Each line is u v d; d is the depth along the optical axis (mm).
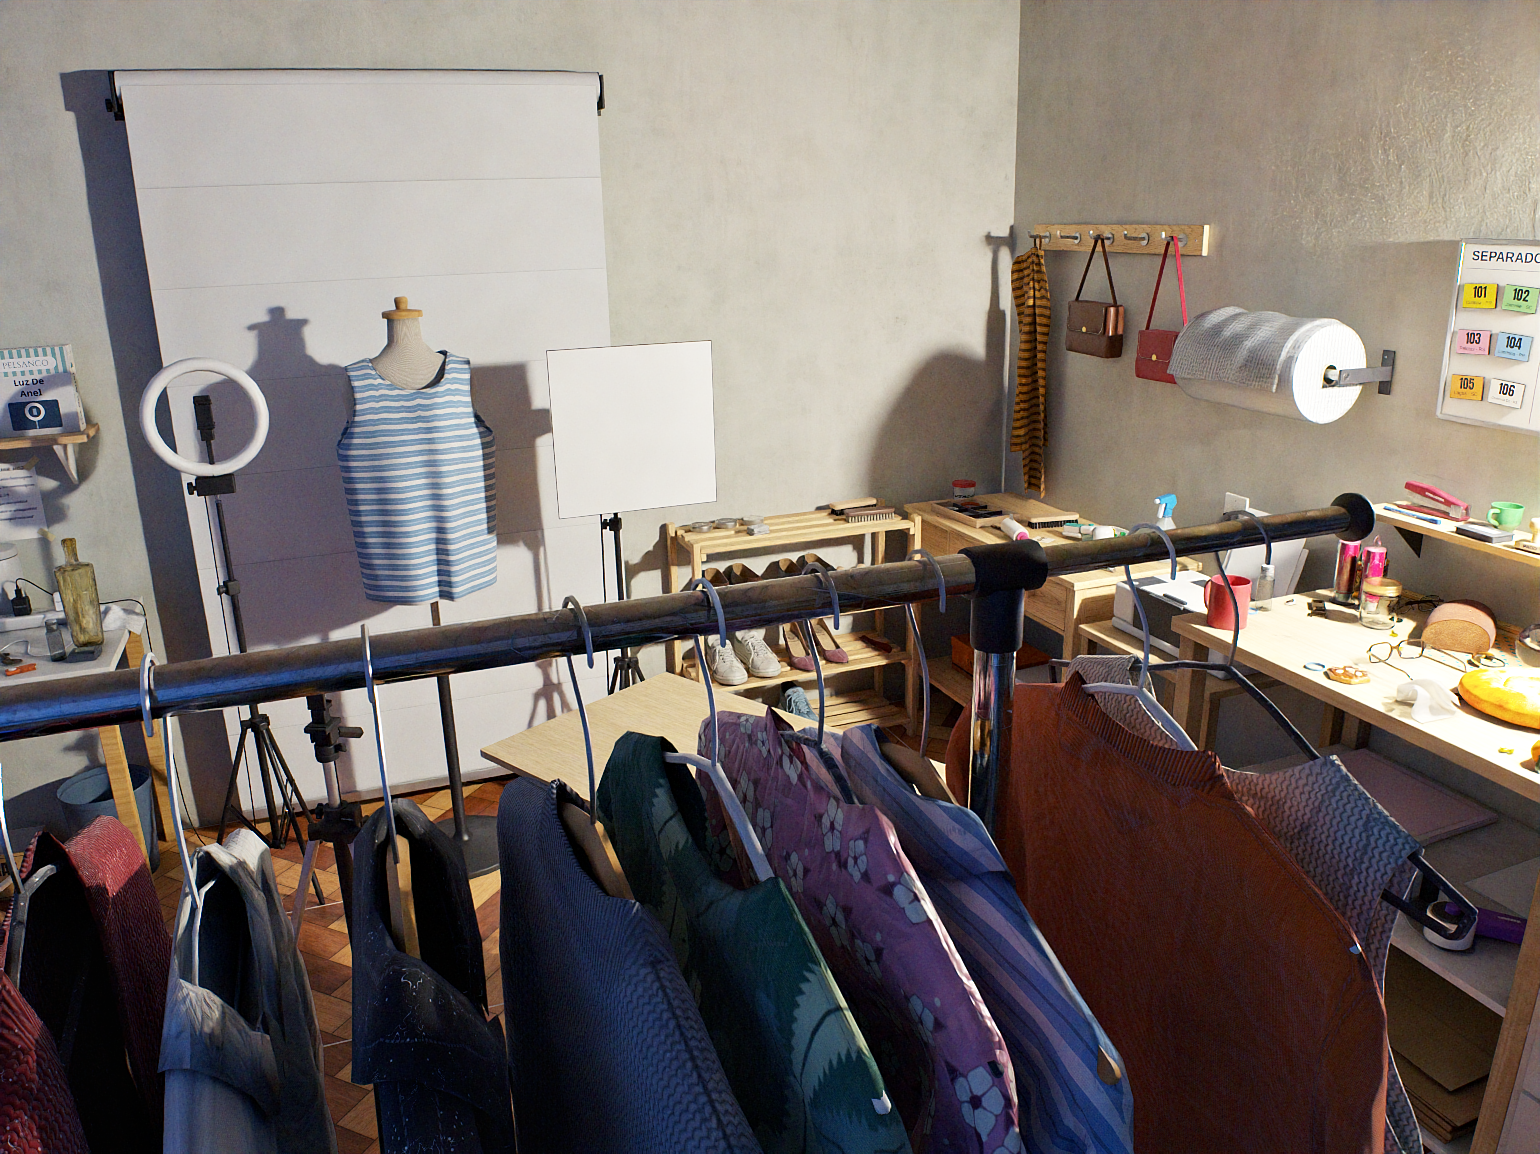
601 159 3279
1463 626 2149
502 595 3399
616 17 3183
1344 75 2520
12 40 2676
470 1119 478
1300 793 683
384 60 2998
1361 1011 563
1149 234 3182
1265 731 3037
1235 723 3142
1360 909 645
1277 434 2864
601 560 3484
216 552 3068
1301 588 2856
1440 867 2186
